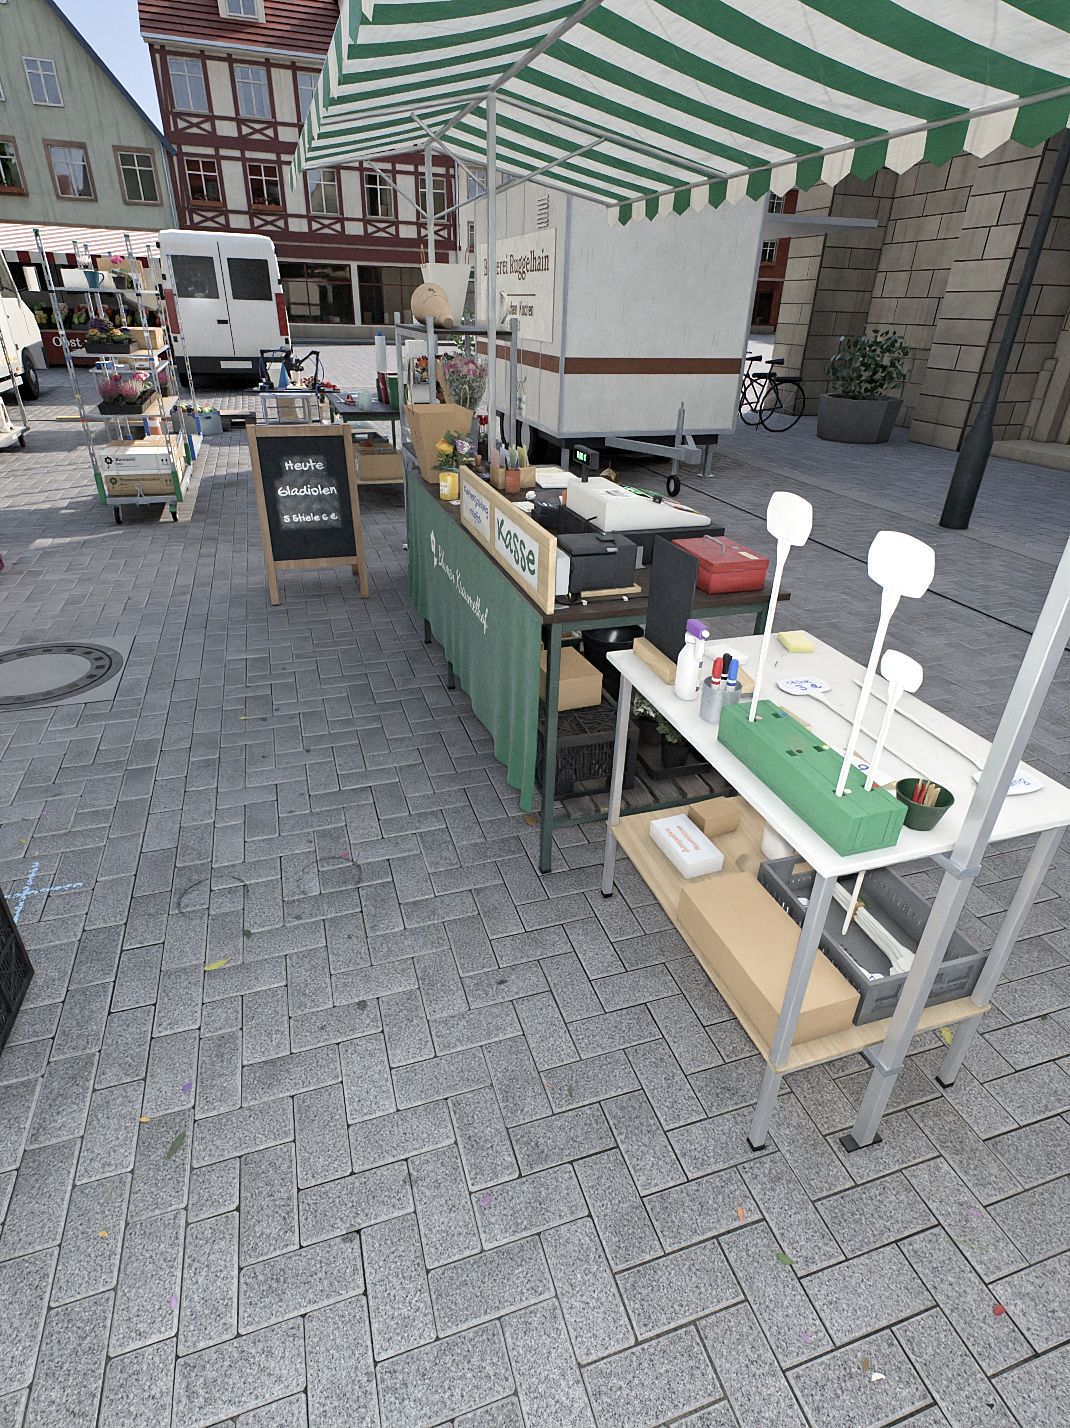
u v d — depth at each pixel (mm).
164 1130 1640
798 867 2039
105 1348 1308
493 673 2507
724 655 1613
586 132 3361
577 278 6706
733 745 1516
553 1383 1276
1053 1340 1352
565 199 6460
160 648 3854
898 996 1586
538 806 2725
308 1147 1614
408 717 3283
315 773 2879
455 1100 1715
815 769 1332
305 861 2428
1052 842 1432
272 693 3456
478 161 4237
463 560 2714
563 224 6566
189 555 5237
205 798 2718
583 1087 1751
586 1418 1238
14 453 8259
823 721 1657
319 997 1957
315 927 2174
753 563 2127
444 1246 1453
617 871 2422
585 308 6842
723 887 1811
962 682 3740
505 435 9135
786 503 1301
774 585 1356
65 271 5238
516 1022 1904
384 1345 1315
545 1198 1534
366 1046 1833
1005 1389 1288
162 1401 1246
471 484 2539
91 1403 1243
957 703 3536
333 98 2667
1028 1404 1272
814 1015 1516
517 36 2370
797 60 2186
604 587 2109
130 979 1999
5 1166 1568
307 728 3177
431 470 3307
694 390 7512
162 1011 1908
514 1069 1787
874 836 1245
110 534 5633
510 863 2444
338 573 4984
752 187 3324
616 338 7047
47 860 2404
